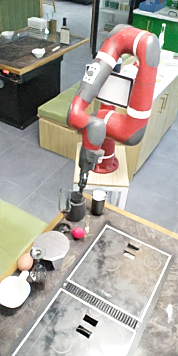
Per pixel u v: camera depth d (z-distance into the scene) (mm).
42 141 3194
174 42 4362
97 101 2719
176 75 2814
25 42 3449
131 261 1384
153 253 1425
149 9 4354
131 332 1149
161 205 2740
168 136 3609
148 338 1135
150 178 3010
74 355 1076
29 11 5045
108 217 1571
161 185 2944
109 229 1514
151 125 2745
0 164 3007
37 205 2633
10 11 4693
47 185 2830
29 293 1234
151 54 1269
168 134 3642
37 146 3274
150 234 1507
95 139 1306
